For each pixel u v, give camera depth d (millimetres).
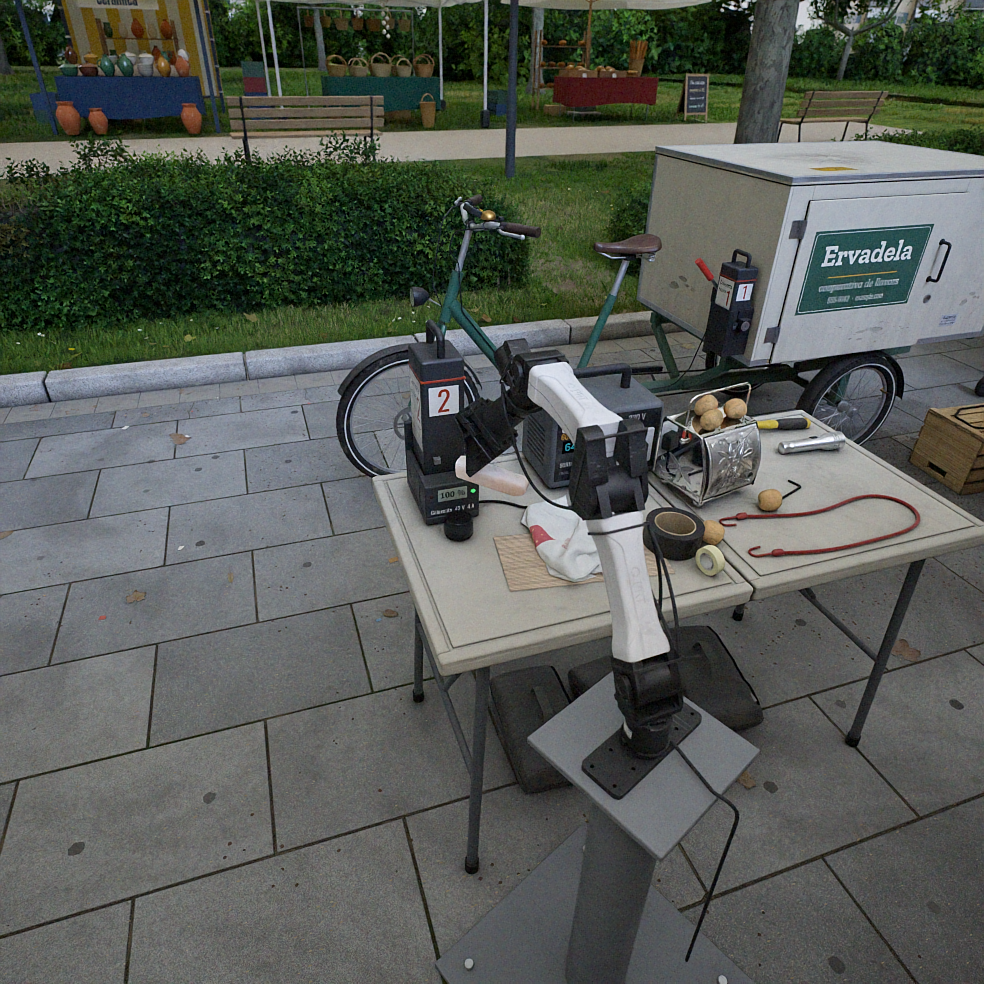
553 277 5245
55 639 2142
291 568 2449
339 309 4405
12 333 4008
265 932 1441
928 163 2629
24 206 4002
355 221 4296
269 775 1754
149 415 3441
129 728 1865
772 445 1747
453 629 1175
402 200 4403
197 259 4113
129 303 4195
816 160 2654
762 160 2630
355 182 4283
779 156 2742
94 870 1544
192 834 1618
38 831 1618
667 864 1575
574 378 1013
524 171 9120
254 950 1412
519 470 1624
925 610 2312
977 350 4386
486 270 4881
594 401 962
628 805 905
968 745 1860
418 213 4466
